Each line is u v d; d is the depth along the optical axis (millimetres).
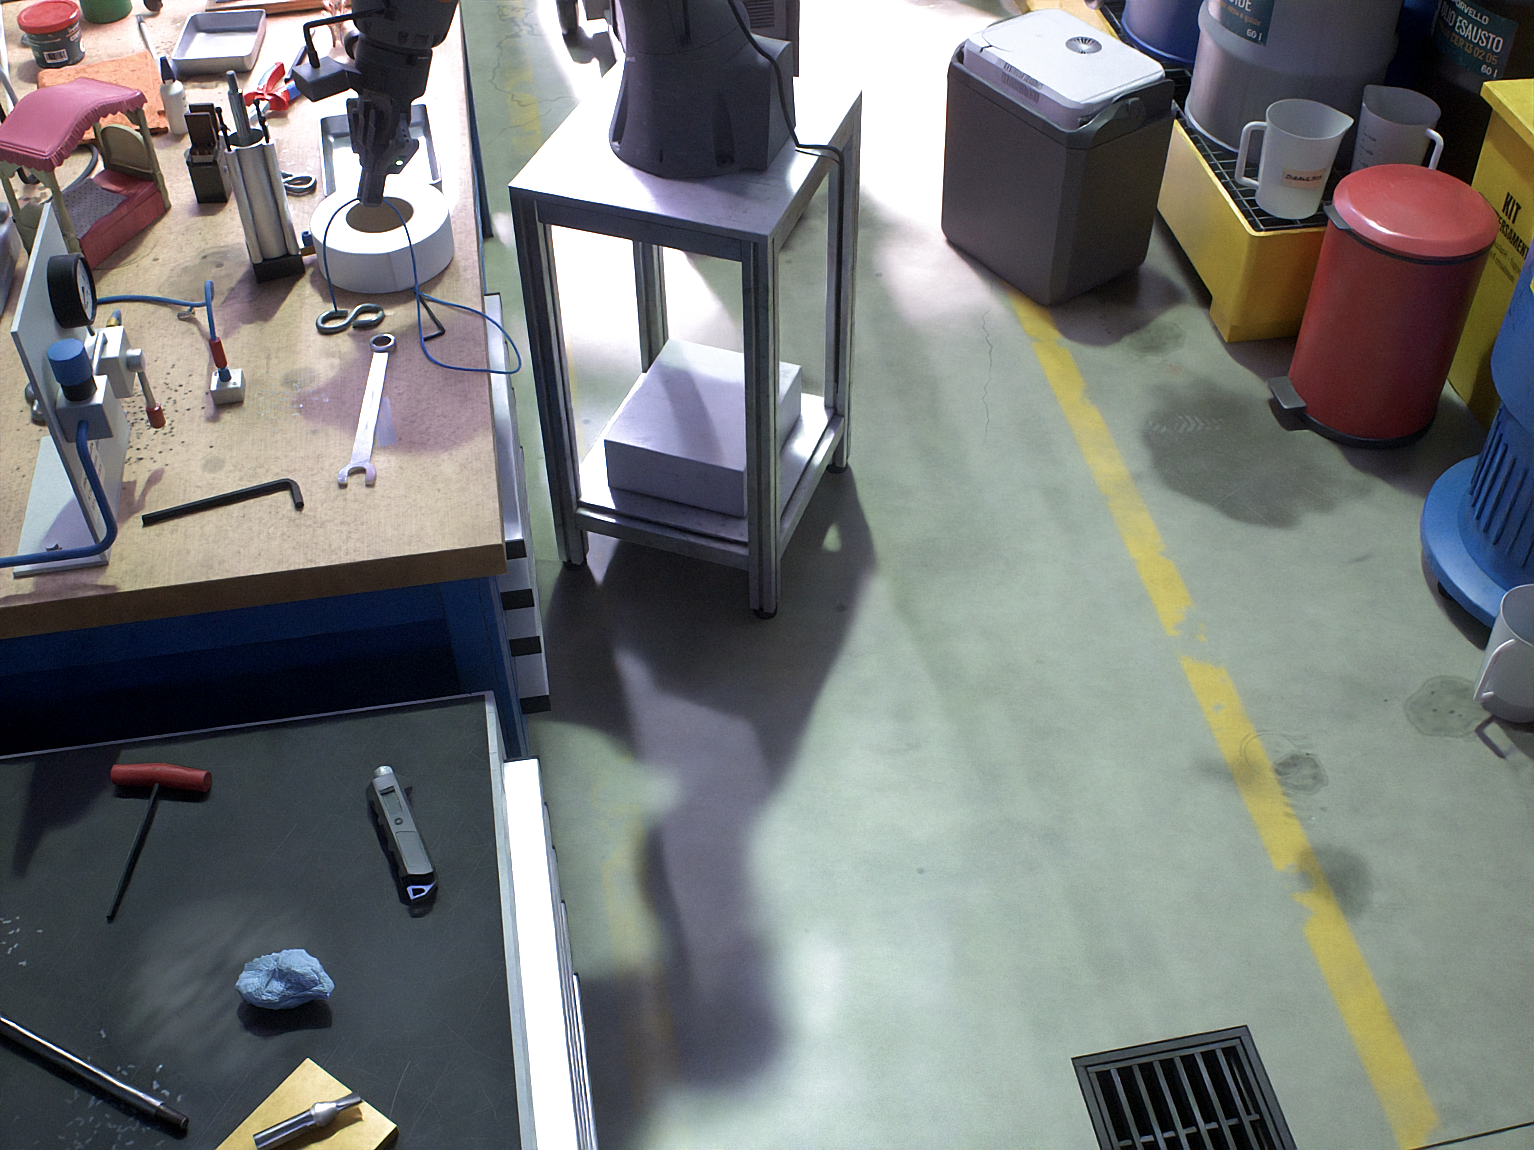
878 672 2603
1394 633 2669
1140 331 3238
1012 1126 2063
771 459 2427
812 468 2732
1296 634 2666
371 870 1428
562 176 2244
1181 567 2773
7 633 1491
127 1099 1257
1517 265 2839
